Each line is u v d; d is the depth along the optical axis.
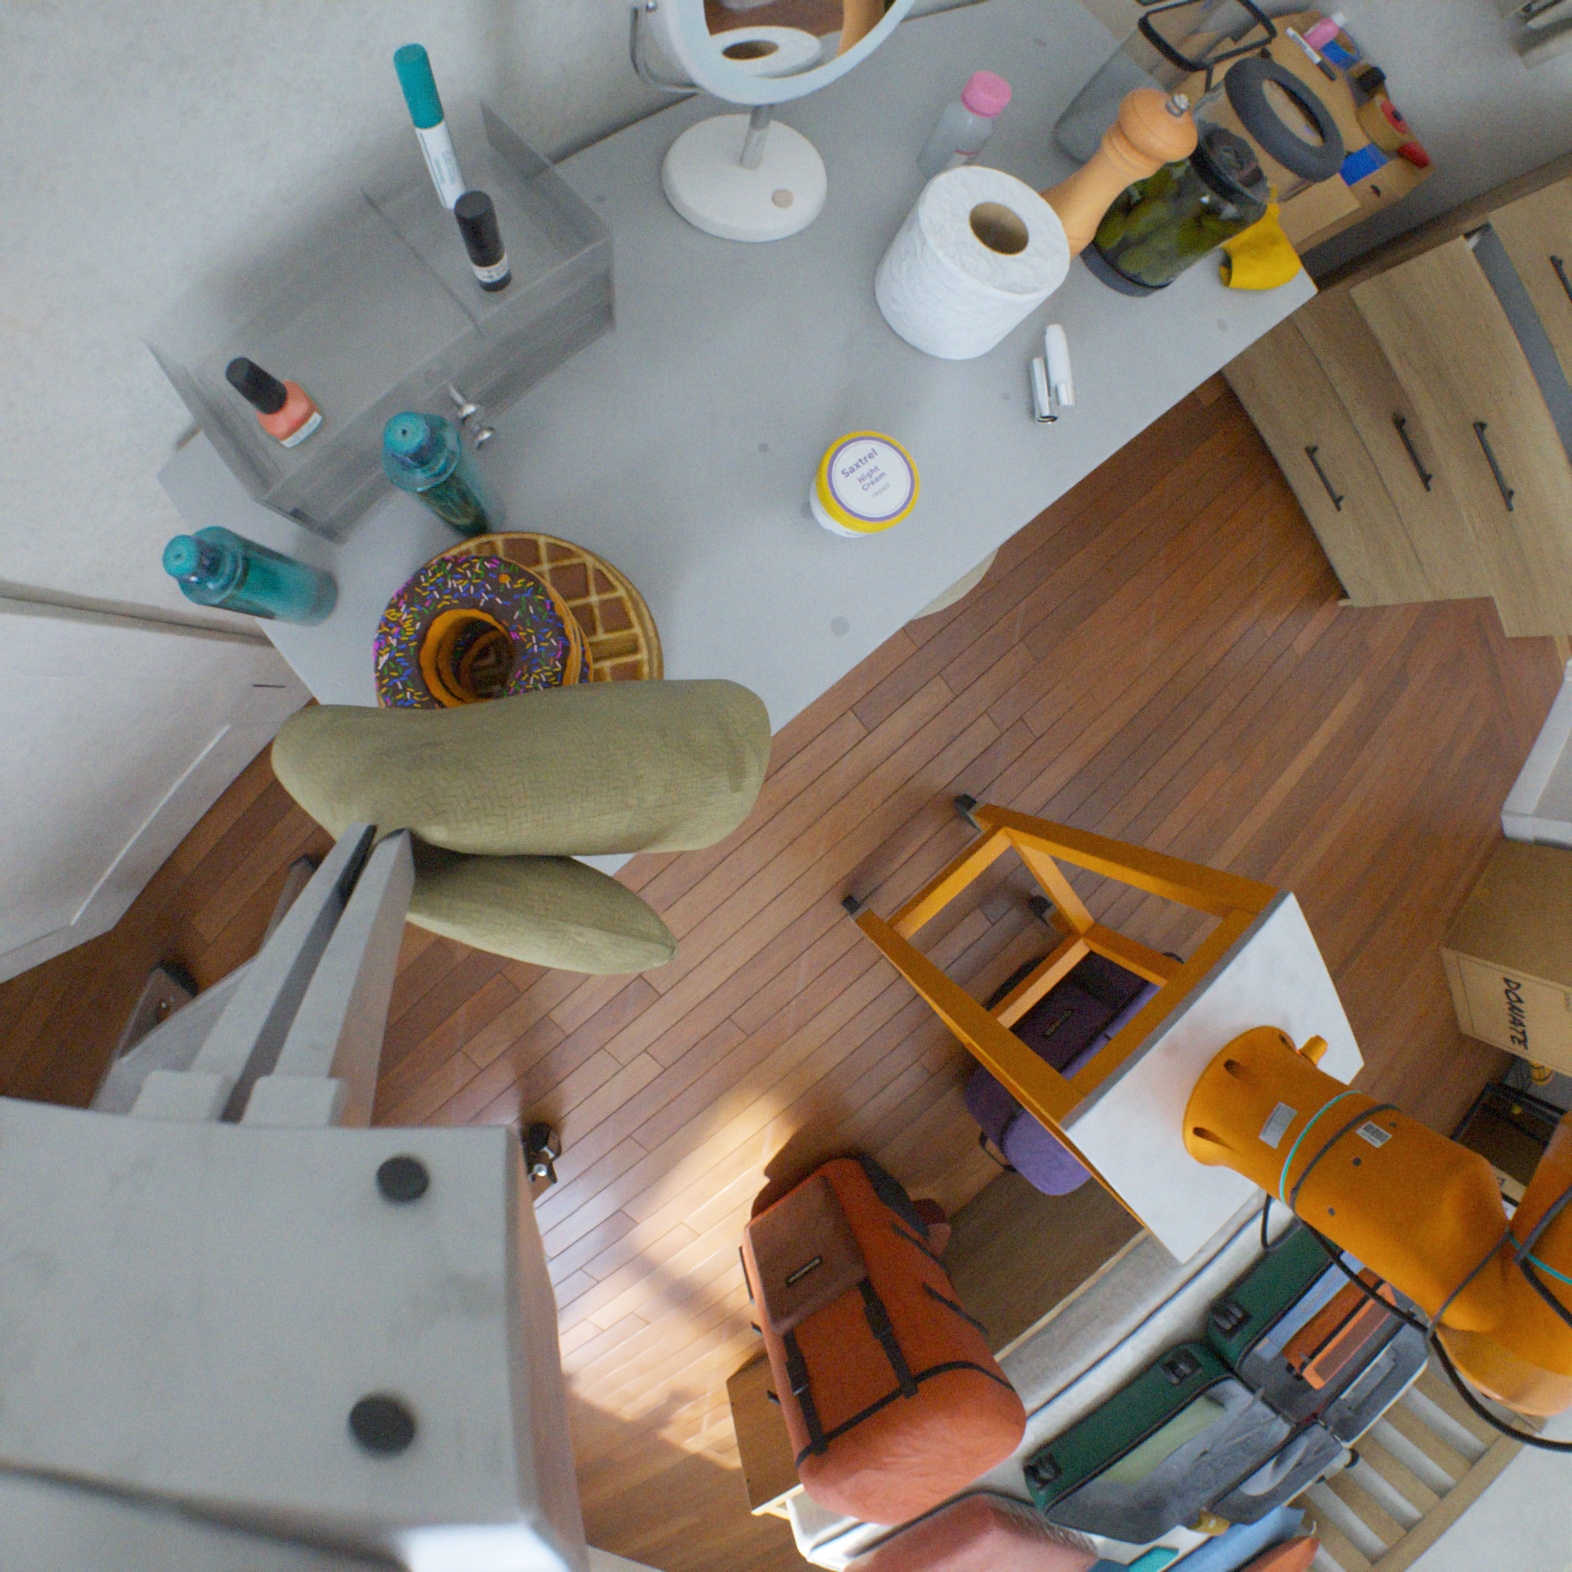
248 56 0.177
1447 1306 0.310
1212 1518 1.165
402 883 0.163
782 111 0.435
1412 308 0.764
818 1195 1.202
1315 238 0.991
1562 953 1.415
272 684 0.835
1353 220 0.896
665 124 0.418
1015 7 0.462
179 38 0.141
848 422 0.478
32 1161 0.050
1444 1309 0.310
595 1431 1.328
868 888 1.321
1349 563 1.402
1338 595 1.535
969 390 0.495
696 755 0.290
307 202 0.295
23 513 0.290
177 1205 0.055
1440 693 1.681
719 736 0.305
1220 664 1.458
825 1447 0.751
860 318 0.471
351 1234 0.060
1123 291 0.511
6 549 0.296
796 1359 0.917
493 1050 1.194
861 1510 0.707
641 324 0.438
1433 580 1.219
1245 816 1.520
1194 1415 0.998
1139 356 0.526
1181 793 1.465
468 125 0.329
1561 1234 0.258
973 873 1.138
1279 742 1.524
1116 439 0.528
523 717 0.237
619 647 0.430
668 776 0.274
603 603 0.422
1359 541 1.335
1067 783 1.395
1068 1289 1.113
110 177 0.175
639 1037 1.253
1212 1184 0.629
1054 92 0.482
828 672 0.495
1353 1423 1.207
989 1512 0.878
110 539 0.390
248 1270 0.052
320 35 0.194
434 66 0.264
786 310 0.459
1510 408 0.731
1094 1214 1.219
